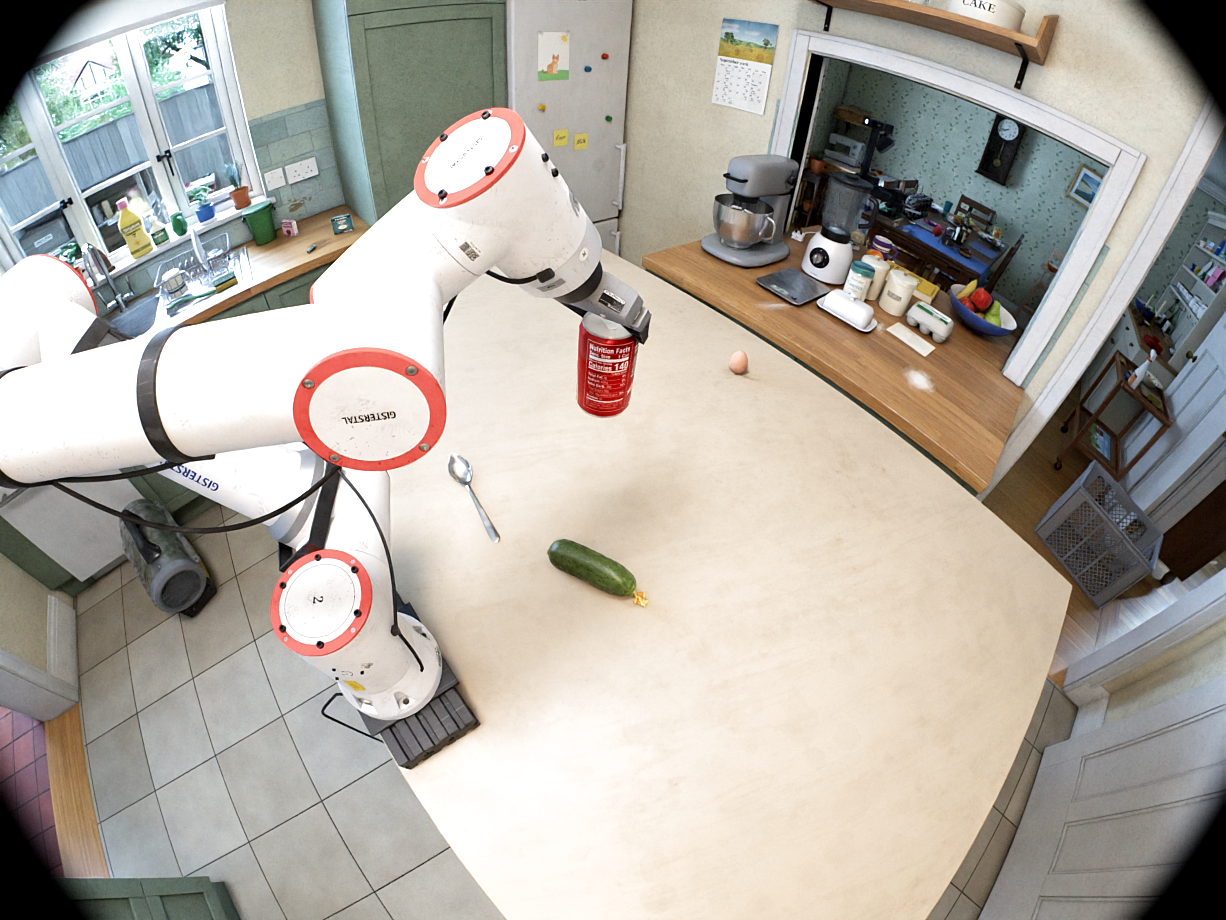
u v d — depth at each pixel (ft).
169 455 0.621
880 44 3.150
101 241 3.917
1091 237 2.592
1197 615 2.593
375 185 4.716
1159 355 5.865
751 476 2.853
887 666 2.052
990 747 1.699
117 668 3.853
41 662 3.057
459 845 1.467
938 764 1.683
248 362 0.618
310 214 5.842
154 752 3.344
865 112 11.813
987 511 2.745
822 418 3.247
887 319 4.370
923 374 3.761
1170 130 1.596
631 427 3.070
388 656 1.454
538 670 2.026
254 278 4.514
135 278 4.324
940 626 2.188
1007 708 1.828
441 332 0.844
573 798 1.651
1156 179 1.888
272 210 5.363
